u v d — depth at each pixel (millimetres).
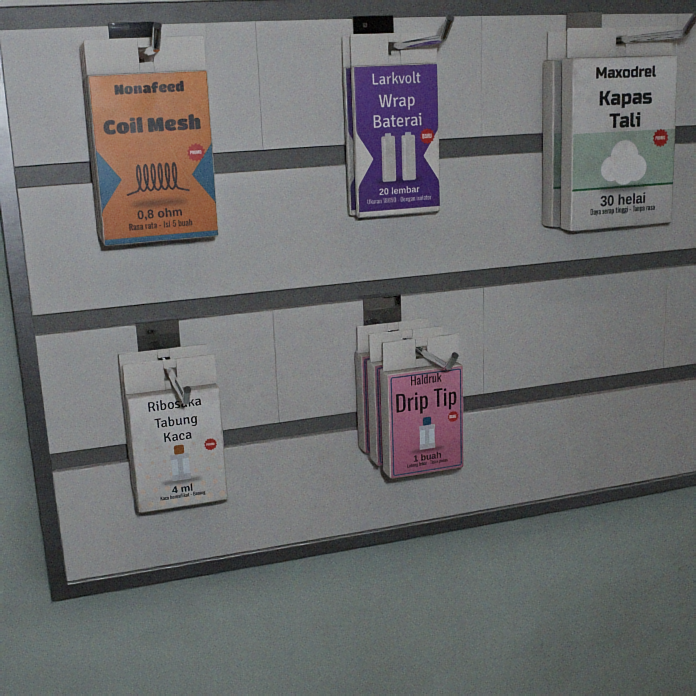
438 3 717
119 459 729
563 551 878
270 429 759
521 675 899
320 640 826
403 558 830
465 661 876
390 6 707
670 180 723
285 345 730
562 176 711
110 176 588
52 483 700
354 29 686
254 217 700
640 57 692
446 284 773
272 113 686
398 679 859
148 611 773
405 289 764
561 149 722
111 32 639
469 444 797
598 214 712
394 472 682
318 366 742
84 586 726
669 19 759
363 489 778
